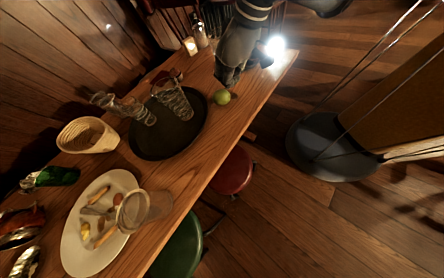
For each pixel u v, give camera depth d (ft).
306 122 2.934
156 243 0.960
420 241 2.072
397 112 1.708
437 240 2.036
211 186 1.936
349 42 4.560
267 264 2.378
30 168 2.708
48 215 1.333
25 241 1.174
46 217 1.327
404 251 2.064
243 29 0.633
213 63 1.944
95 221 1.150
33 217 1.187
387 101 1.777
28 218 1.161
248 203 2.929
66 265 0.997
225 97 1.317
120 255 0.981
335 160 2.428
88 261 0.987
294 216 2.615
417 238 2.094
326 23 5.410
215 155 1.190
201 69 1.945
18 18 1.867
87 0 2.265
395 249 2.096
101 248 1.024
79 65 2.650
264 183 3.047
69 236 1.120
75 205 1.249
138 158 1.405
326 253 2.262
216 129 1.332
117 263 0.960
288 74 4.544
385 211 2.331
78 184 1.438
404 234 2.148
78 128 1.665
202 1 4.073
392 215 2.286
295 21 6.067
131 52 3.132
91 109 3.047
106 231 1.081
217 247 2.682
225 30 0.724
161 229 0.998
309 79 4.207
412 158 2.596
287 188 2.882
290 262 2.317
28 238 1.191
